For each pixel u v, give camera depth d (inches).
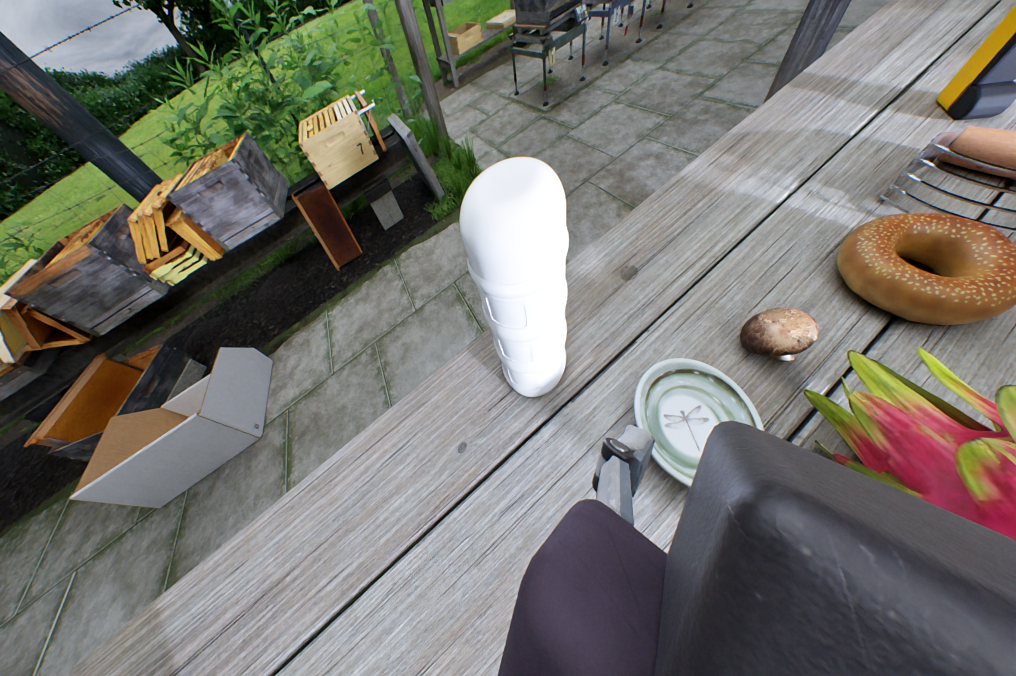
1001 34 11.06
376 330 61.42
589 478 8.83
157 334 87.81
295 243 91.16
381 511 10.00
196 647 9.27
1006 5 15.41
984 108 11.61
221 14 956.86
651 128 74.65
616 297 12.13
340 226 74.03
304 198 67.76
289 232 72.67
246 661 8.69
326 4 1060.91
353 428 49.48
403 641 7.94
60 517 57.27
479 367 12.11
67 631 43.80
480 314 55.82
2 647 45.26
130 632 10.11
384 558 9.18
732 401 8.33
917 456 5.51
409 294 65.23
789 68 48.94
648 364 10.23
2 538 58.44
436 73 159.37
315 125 65.90
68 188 335.08
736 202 13.14
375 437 11.66
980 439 4.69
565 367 11.04
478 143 98.84
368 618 8.44
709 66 83.93
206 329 78.17
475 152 95.62
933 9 16.99
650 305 11.48
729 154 15.02
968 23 15.45
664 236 13.22
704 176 14.64
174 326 87.60
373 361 56.75
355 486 10.76
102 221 60.88
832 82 15.90
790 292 10.23
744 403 8.03
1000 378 7.49
